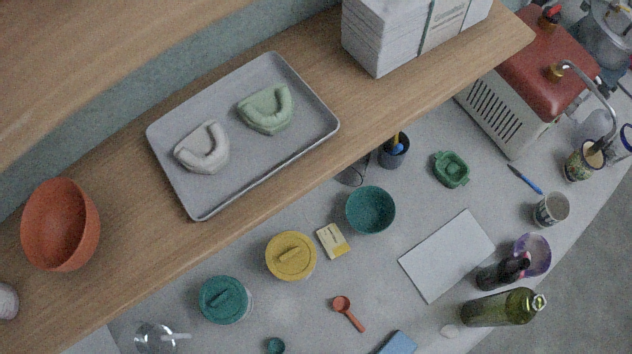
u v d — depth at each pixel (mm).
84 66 144
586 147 857
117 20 154
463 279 844
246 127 470
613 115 618
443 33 489
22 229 360
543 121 747
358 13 426
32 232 377
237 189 440
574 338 1516
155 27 153
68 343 374
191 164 430
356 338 806
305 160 452
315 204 930
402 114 472
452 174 933
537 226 881
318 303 841
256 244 897
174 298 851
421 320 814
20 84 144
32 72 147
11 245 420
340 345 802
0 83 147
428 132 993
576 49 771
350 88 488
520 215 895
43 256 376
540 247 824
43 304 390
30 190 441
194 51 464
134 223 430
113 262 412
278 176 446
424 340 796
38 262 352
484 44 515
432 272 848
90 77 149
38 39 156
